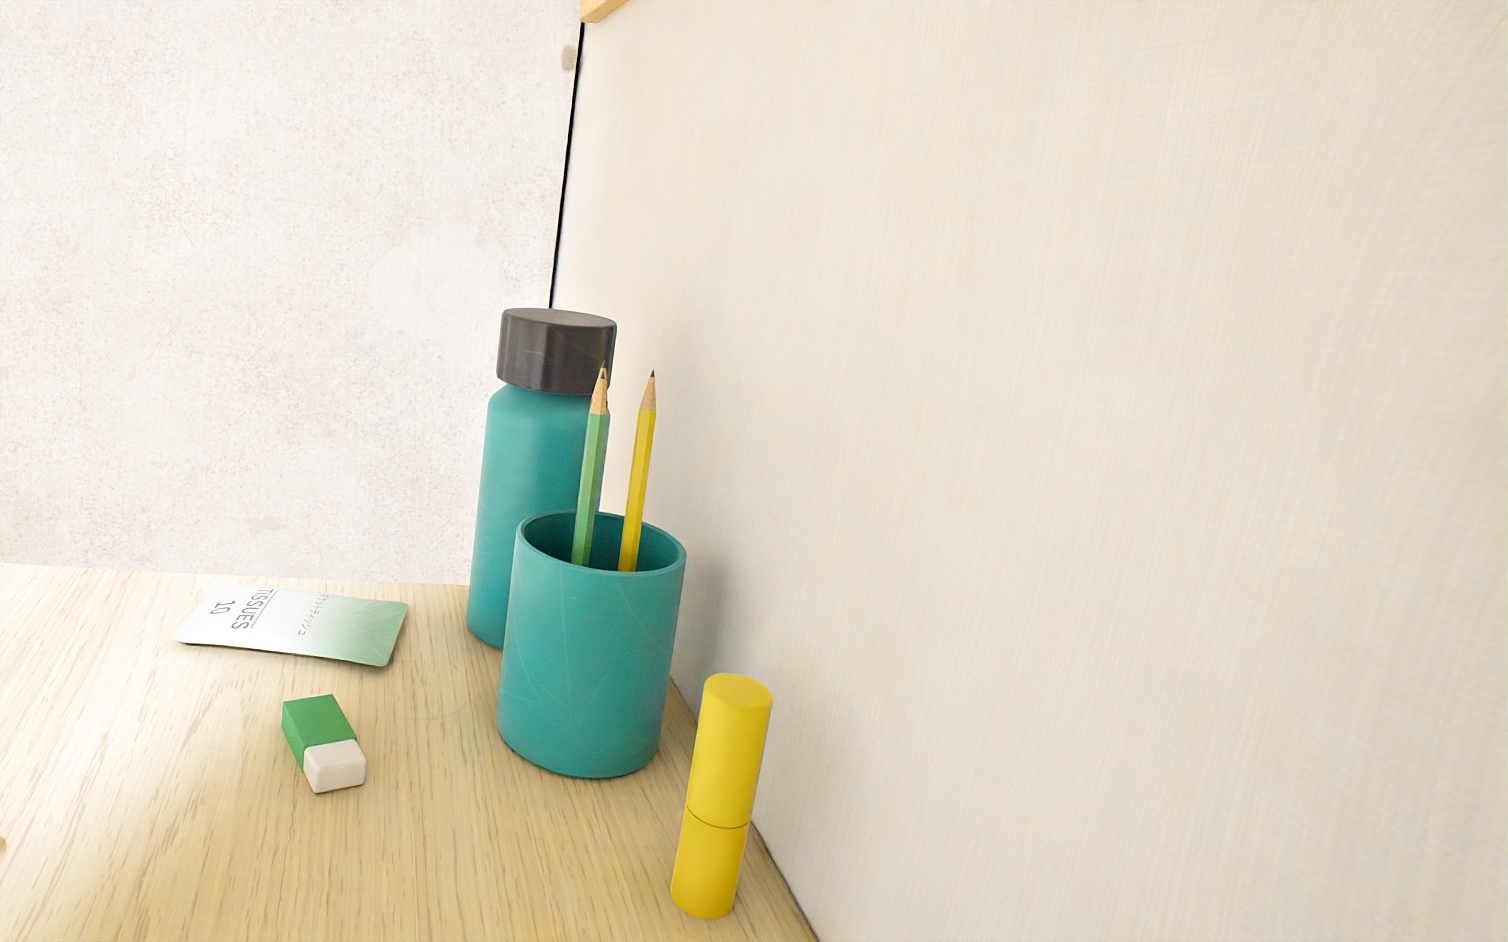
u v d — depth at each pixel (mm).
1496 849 141
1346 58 159
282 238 832
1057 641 215
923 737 264
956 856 243
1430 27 151
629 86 658
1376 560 148
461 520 905
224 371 851
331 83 810
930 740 261
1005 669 232
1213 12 183
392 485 890
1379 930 152
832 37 355
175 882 306
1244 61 176
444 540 907
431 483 894
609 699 377
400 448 883
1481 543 139
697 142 503
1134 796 187
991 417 247
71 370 836
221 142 810
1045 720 216
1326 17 163
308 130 815
